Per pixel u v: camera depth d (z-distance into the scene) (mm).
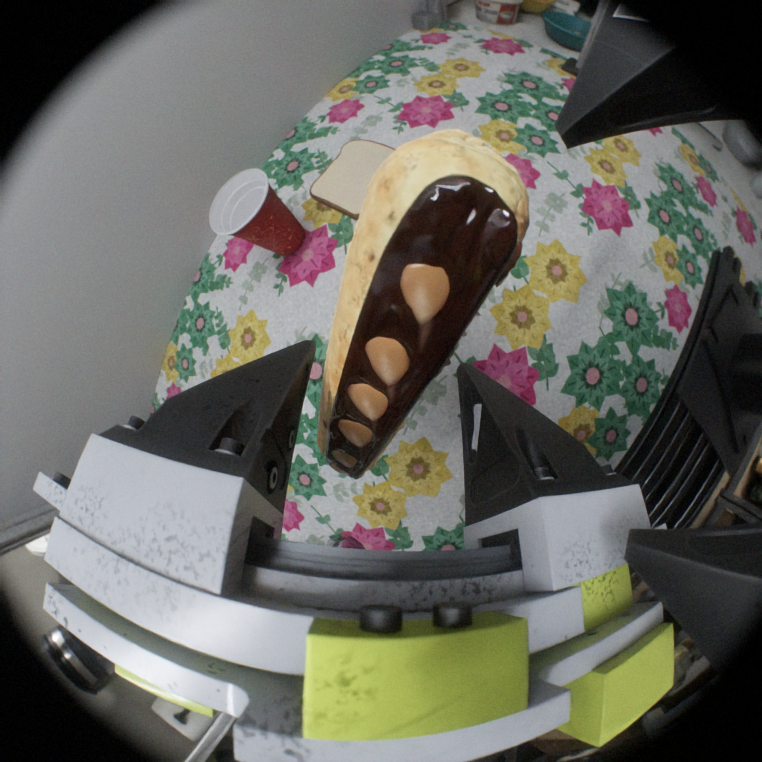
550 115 211
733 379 146
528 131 224
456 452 287
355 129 270
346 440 94
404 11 170
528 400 266
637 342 230
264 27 108
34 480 160
